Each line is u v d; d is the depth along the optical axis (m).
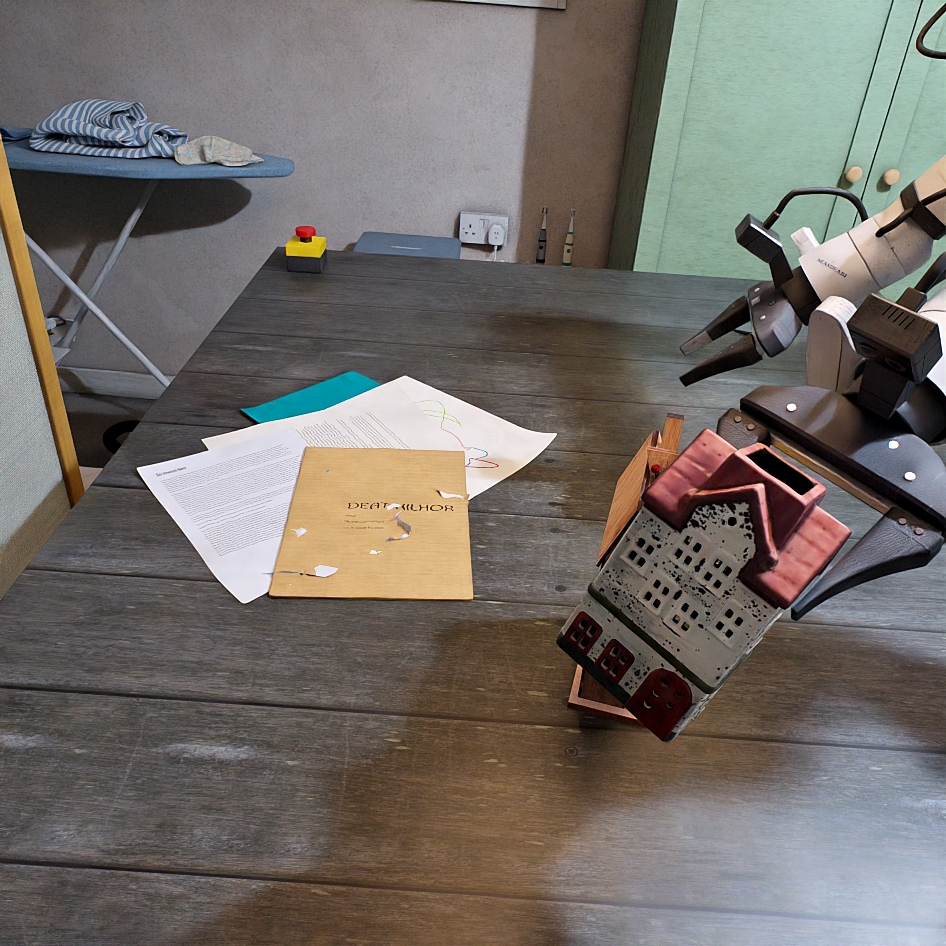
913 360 0.449
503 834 0.637
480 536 0.957
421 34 2.286
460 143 2.431
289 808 0.645
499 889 0.599
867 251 0.822
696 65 1.772
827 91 1.780
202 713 0.718
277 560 0.892
